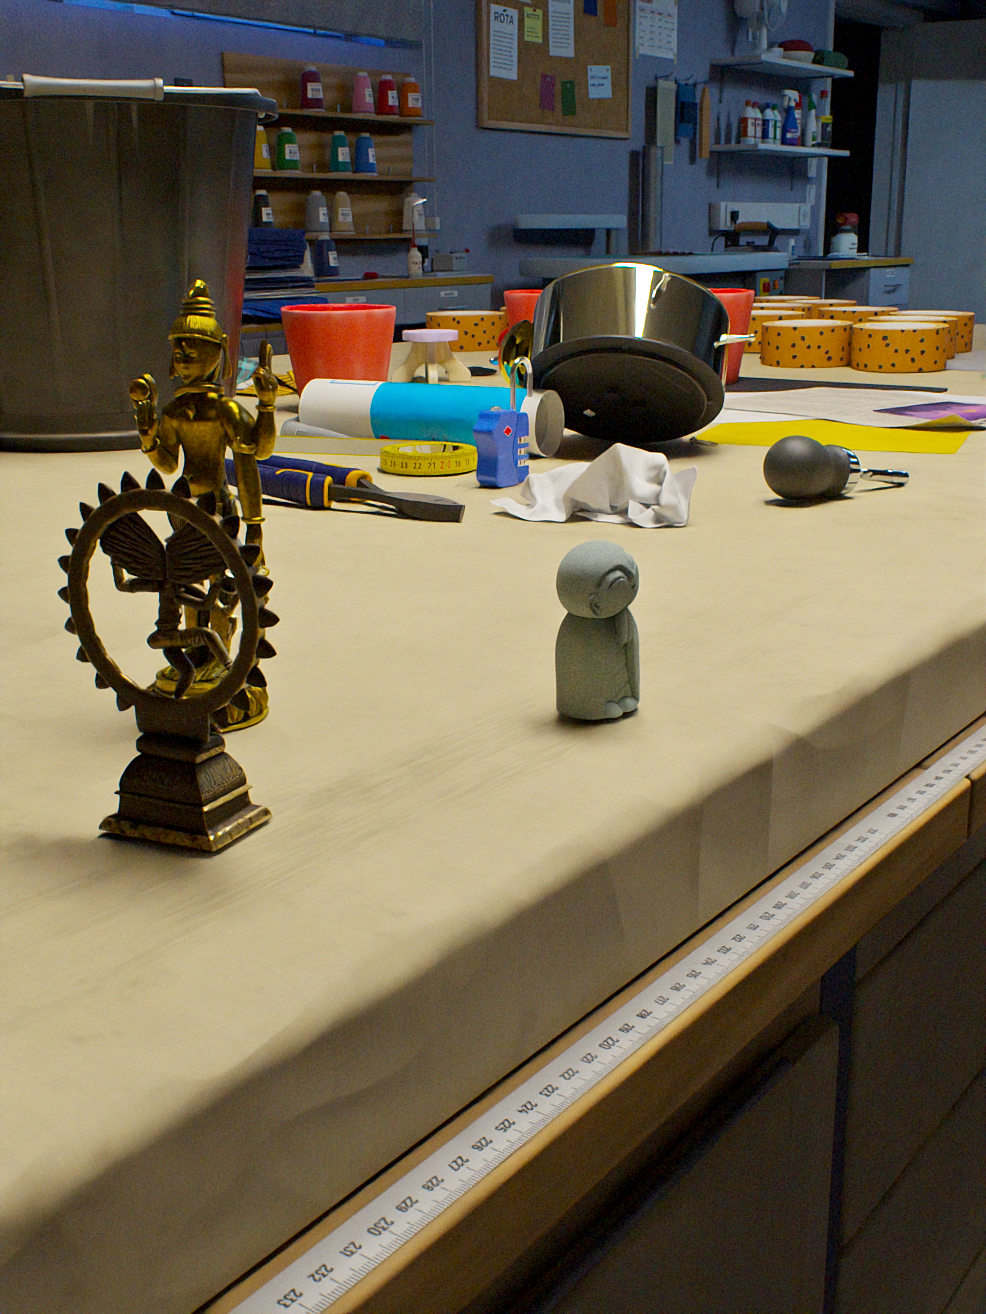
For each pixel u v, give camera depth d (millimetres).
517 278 5067
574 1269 494
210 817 420
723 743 506
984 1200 968
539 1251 501
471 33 4675
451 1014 383
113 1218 297
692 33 5730
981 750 662
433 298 4294
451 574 754
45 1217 282
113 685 428
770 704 546
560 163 5165
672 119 5616
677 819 468
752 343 2026
